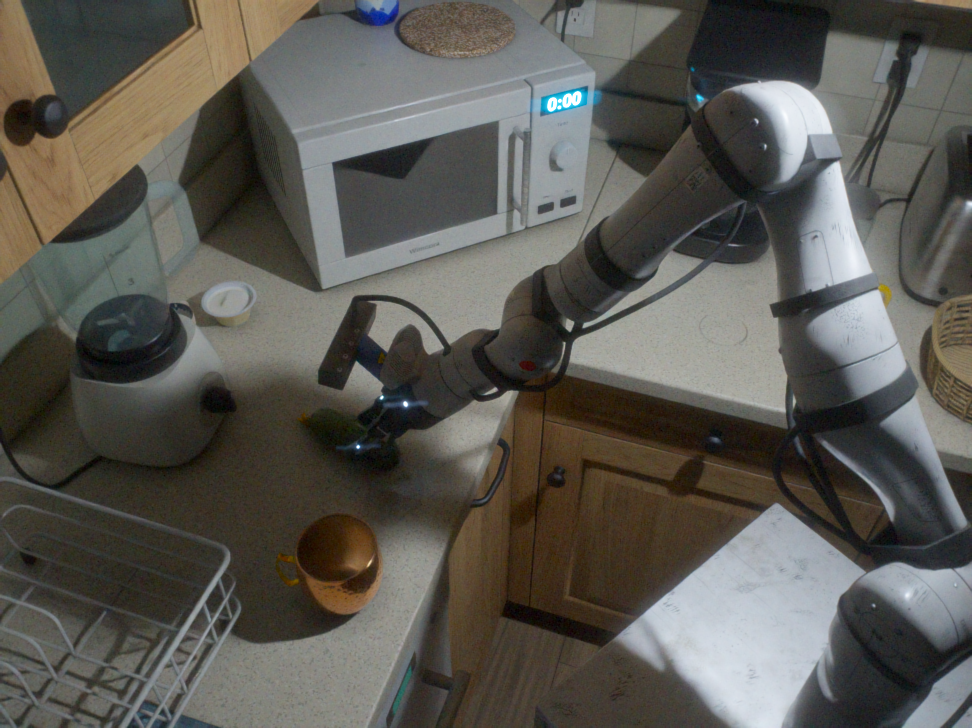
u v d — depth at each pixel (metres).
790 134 0.669
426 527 1.096
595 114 1.695
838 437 0.719
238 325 1.351
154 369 1.071
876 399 0.695
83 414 1.103
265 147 1.448
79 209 0.781
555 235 1.514
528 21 1.464
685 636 1.035
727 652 1.021
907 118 1.521
